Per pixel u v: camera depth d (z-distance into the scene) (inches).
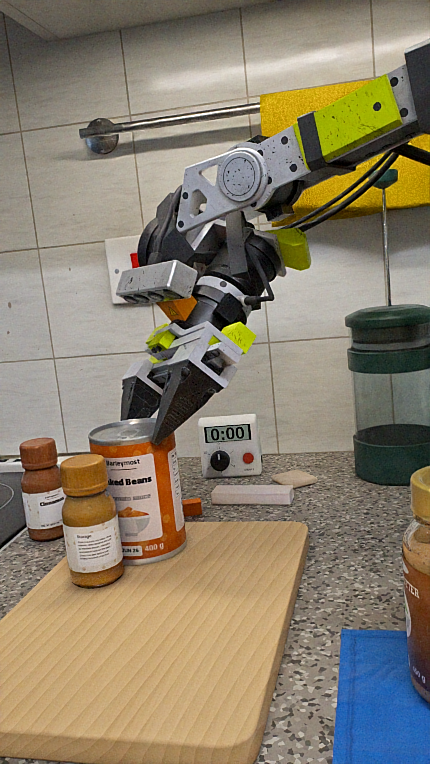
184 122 32.56
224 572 21.75
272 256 25.51
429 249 32.90
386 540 24.56
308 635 19.05
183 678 16.48
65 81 34.81
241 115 32.09
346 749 14.55
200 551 23.50
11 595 23.30
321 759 14.44
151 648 17.90
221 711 15.15
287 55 32.53
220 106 33.56
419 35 31.29
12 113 35.66
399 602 20.30
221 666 16.80
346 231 33.49
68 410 38.21
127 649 17.97
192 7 31.85
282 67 32.67
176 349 23.53
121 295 24.80
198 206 25.71
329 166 22.46
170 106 34.02
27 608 20.75
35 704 16.09
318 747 14.79
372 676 16.92
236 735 14.36
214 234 26.68
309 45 32.26
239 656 17.14
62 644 18.54
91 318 36.92
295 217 33.02
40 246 36.72
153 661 17.31
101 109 34.72
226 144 33.84
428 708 15.60
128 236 35.40
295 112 31.04
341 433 35.42
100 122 34.56
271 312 34.95
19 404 38.73
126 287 24.45
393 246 33.20
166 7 31.52
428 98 19.85
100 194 35.55
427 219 32.67
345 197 31.18
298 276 34.35
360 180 26.51
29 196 36.32
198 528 25.52
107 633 18.85
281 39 32.45
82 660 17.68
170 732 14.65
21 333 37.89
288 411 35.75
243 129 33.55
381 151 23.52
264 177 23.29
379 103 20.87
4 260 37.28
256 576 21.27
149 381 25.83
